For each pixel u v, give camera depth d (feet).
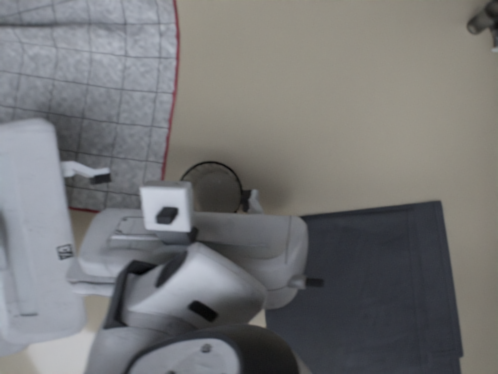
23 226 1.384
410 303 1.868
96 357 1.035
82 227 1.904
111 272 1.334
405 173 1.907
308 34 1.936
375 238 1.881
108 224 1.452
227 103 1.925
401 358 1.857
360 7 1.940
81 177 1.905
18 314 1.365
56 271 1.422
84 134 1.913
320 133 1.916
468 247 1.891
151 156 1.907
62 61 1.928
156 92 1.919
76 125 1.915
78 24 1.888
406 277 1.872
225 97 1.926
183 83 1.930
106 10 1.936
